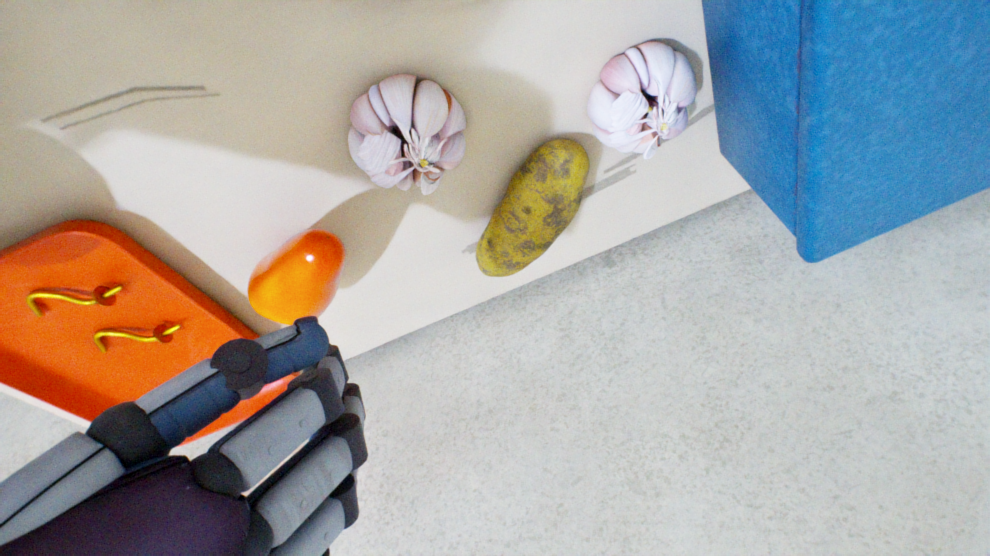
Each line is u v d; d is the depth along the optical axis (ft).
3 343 1.053
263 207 0.986
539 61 0.911
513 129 0.993
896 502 0.856
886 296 1.054
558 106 0.981
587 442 1.077
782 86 0.754
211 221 0.982
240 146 0.894
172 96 0.813
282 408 0.485
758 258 1.197
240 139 0.885
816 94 0.677
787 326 1.084
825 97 0.677
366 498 1.163
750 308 1.133
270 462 0.458
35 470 0.385
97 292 0.989
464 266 1.217
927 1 0.609
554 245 1.237
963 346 0.957
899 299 1.043
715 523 0.921
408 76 0.842
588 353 1.196
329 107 0.882
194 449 1.409
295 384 0.526
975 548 0.793
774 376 1.034
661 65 0.878
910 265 1.075
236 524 0.416
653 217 1.248
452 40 0.852
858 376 0.985
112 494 0.385
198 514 0.395
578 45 0.907
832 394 0.981
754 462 0.957
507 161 1.041
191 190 0.929
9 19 0.699
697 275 1.223
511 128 0.991
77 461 0.393
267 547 0.442
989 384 0.910
